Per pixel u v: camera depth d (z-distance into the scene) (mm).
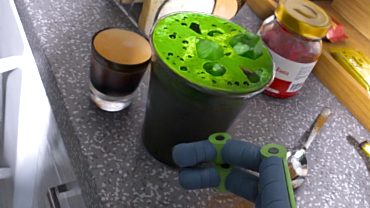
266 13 572
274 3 566
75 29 418
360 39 632
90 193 302
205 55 279
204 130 294
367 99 458
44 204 551
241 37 306
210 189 323
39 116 544
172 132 299
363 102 462
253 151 242
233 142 250
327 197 361
